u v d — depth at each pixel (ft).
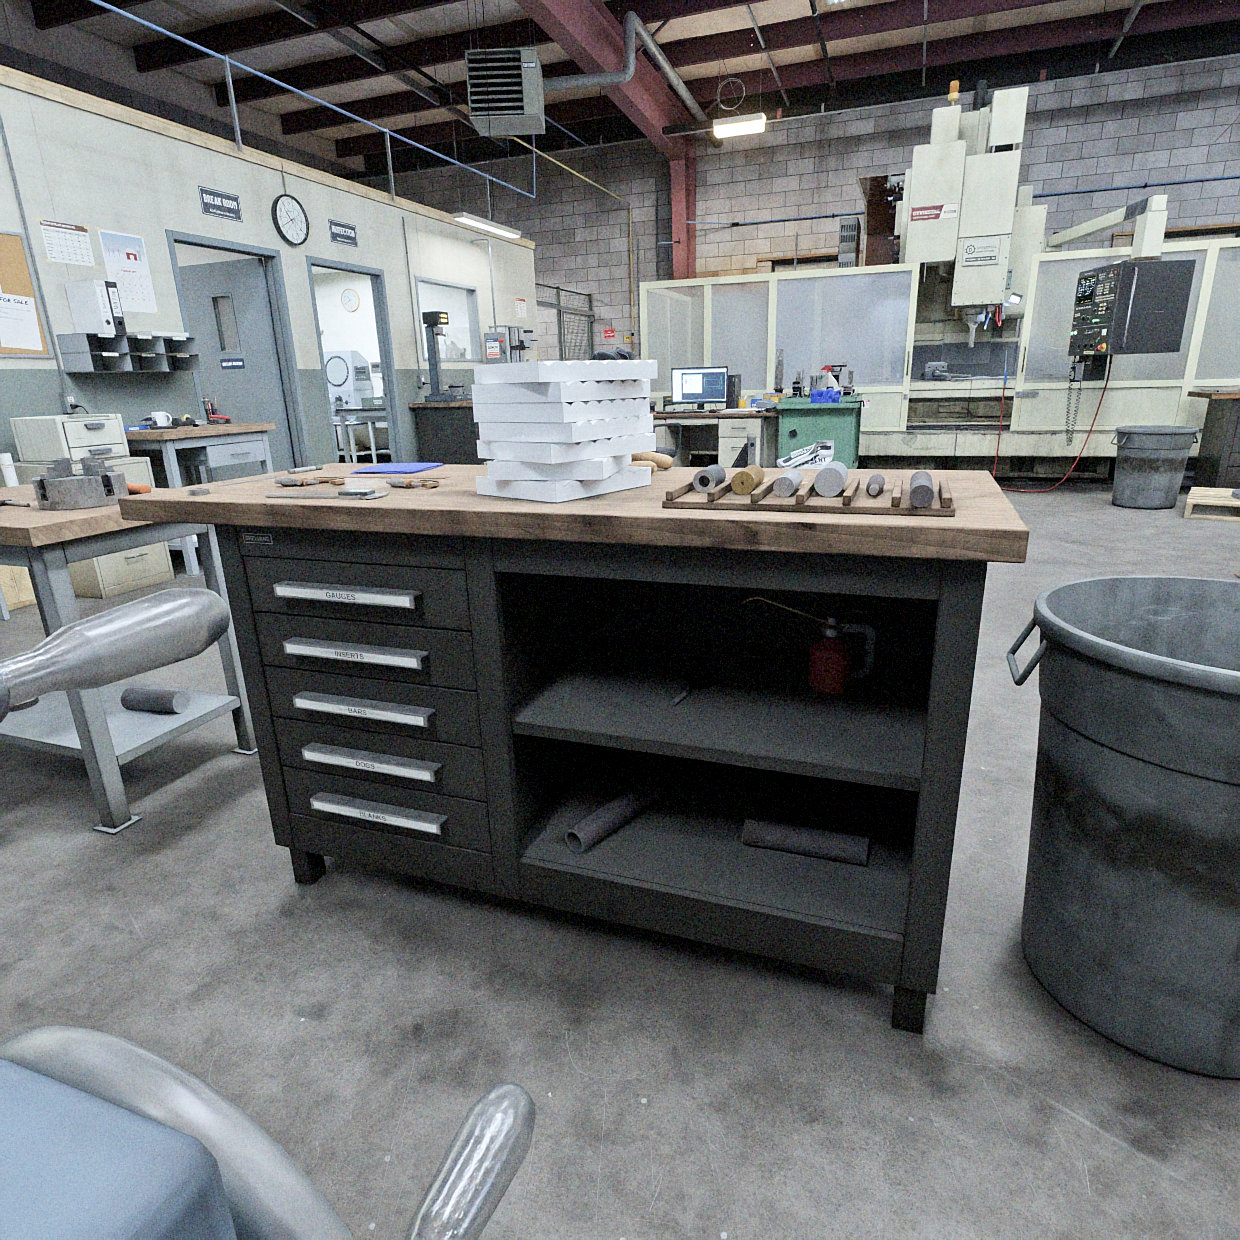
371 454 37.389
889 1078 3.991
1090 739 3.862
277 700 5.127
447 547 4.283
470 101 25.573
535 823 5.197
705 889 4.478
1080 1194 3.405
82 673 0.674
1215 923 3.635
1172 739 3.486
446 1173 0.717
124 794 6.505
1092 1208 3.347
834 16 29.234
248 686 5.165
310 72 32.972
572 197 41.043
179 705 7.206
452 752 4.728
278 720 5.180
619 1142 3.700
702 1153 3.635
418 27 29.650
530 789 5.082
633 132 34.828
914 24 28.462
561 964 4.837
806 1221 3.330
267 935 5.173
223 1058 4.231
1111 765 3.775
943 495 3.470
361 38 30.323
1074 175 33.389
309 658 4.912
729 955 4.869
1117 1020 4.075
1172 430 18.354
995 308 25.774
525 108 25.573
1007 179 23.318
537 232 42.259
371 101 36.505
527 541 4.094
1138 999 3.962
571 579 5.440
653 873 4.636
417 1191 3.503
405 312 24.472
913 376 29.402
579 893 4.695
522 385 4.130
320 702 4.858
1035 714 8.101
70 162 14.628
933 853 3.813
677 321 39.628
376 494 4.570
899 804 5.292
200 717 7.170
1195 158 31.844
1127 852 3.806
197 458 15.448
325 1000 4.610
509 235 27.503
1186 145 31.821
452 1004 4.552
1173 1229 3.257
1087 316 20.427
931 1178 3.492
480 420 4.380
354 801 5.105
